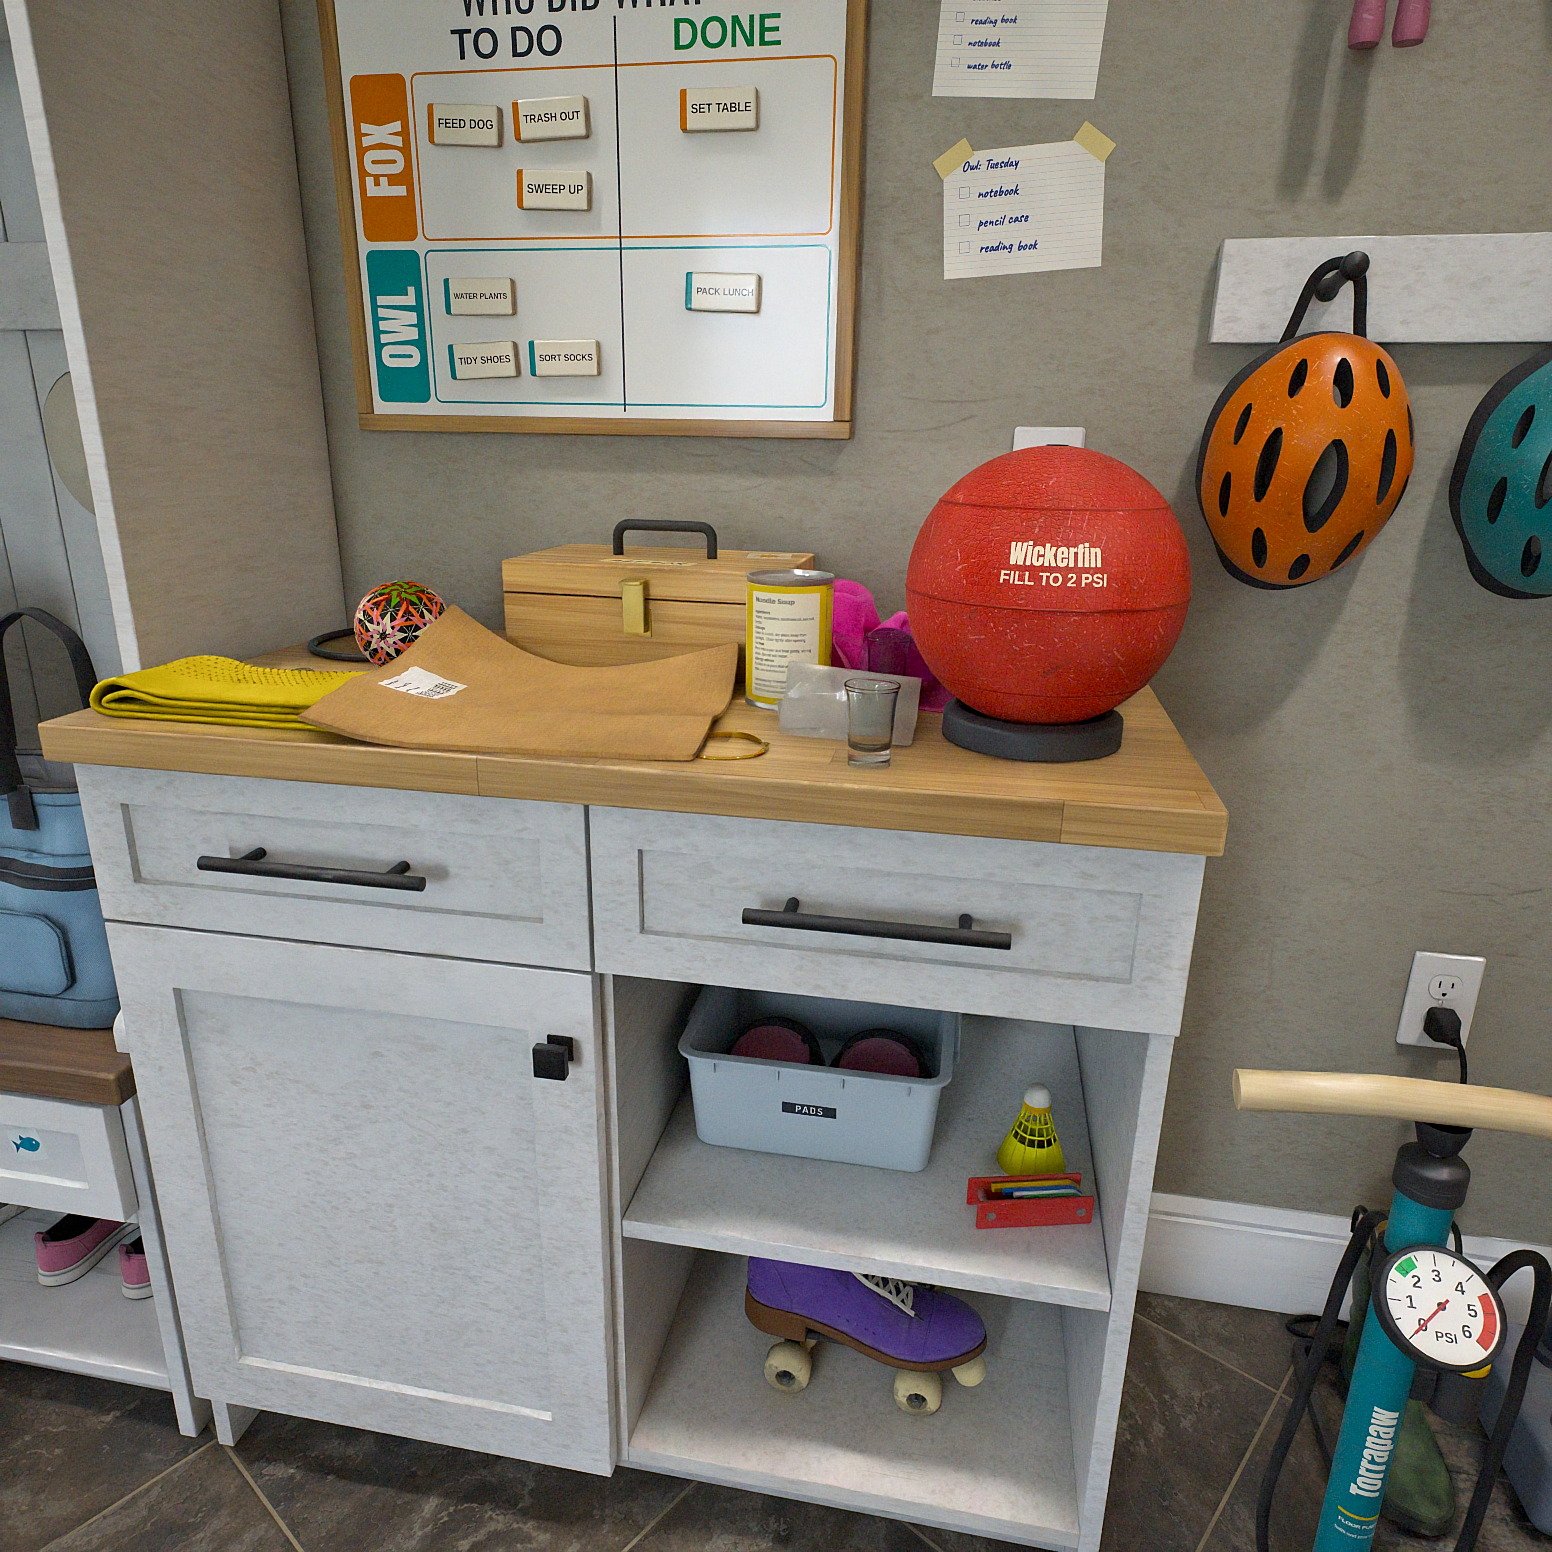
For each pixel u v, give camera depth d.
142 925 0.931
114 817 0.900
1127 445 1.090
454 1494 1.097
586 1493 1.099
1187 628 1.132
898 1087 0.983
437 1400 1.035
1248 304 1.015
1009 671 0.762
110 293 0.930
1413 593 1.081
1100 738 0.805
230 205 1.066
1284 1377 1.248
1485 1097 0.690
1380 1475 0.779
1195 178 1.010
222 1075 0.974
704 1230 0.943
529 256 1.130
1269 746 1.153
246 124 1.080
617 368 1.147
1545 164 0.958
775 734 0.862
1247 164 0.999
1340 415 0.931
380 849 0.869
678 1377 1.111
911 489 1.143
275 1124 0.979
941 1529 1.069
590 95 1.072
